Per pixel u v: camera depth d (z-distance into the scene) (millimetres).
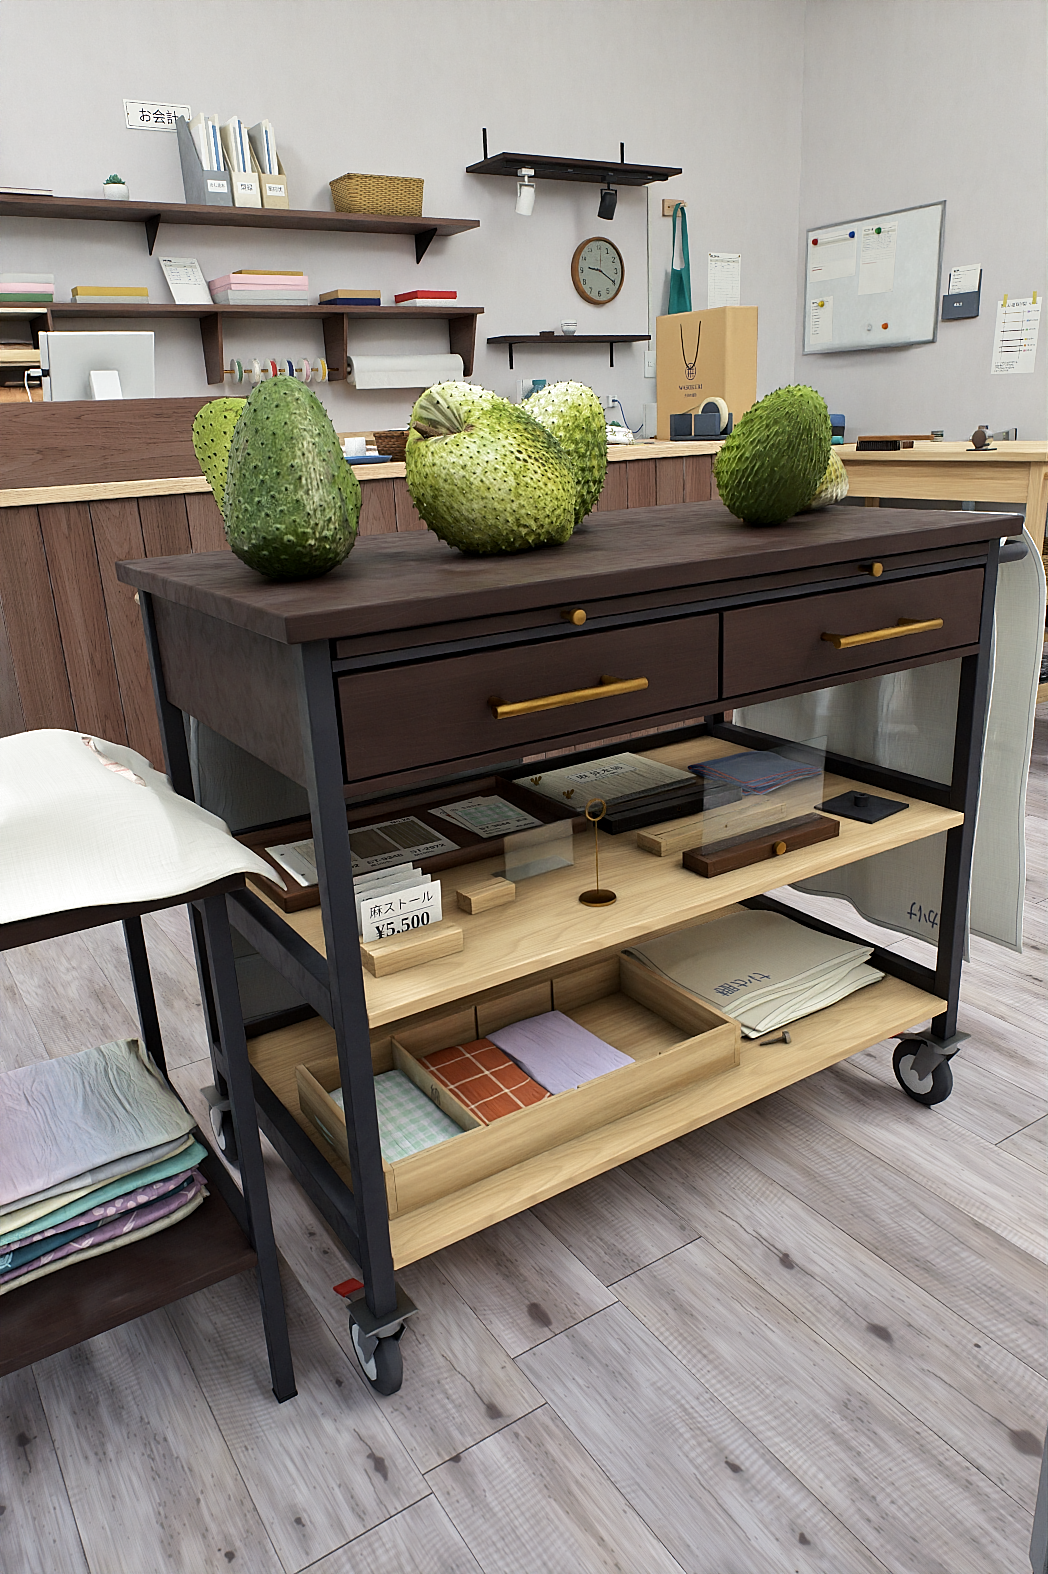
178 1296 1097
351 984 1022
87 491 2262
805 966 1621
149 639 1330
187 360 4248
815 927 1757
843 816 1478
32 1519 1084
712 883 1292
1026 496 2862
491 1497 1084
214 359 4184
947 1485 1074
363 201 4236
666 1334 1265
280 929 1174
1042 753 3234
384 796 1577
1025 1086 1686
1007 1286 1310
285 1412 1188
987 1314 1272
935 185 4986
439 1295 1337
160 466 2332
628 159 5048
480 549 1200
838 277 5511
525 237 4872
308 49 4205
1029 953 2085
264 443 1014
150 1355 1270
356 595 970
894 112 5080
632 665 1106
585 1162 1263
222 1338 1289
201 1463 1134
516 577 1032
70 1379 1243
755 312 3223
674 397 3433
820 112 5411
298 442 1017
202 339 4248
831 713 1710
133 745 2456
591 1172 1258
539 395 1358
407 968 1125
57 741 1148
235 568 1199
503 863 1378
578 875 1332
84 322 4027
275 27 4125
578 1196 1495
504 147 4718
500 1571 1014
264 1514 1078
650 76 5004
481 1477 1105
